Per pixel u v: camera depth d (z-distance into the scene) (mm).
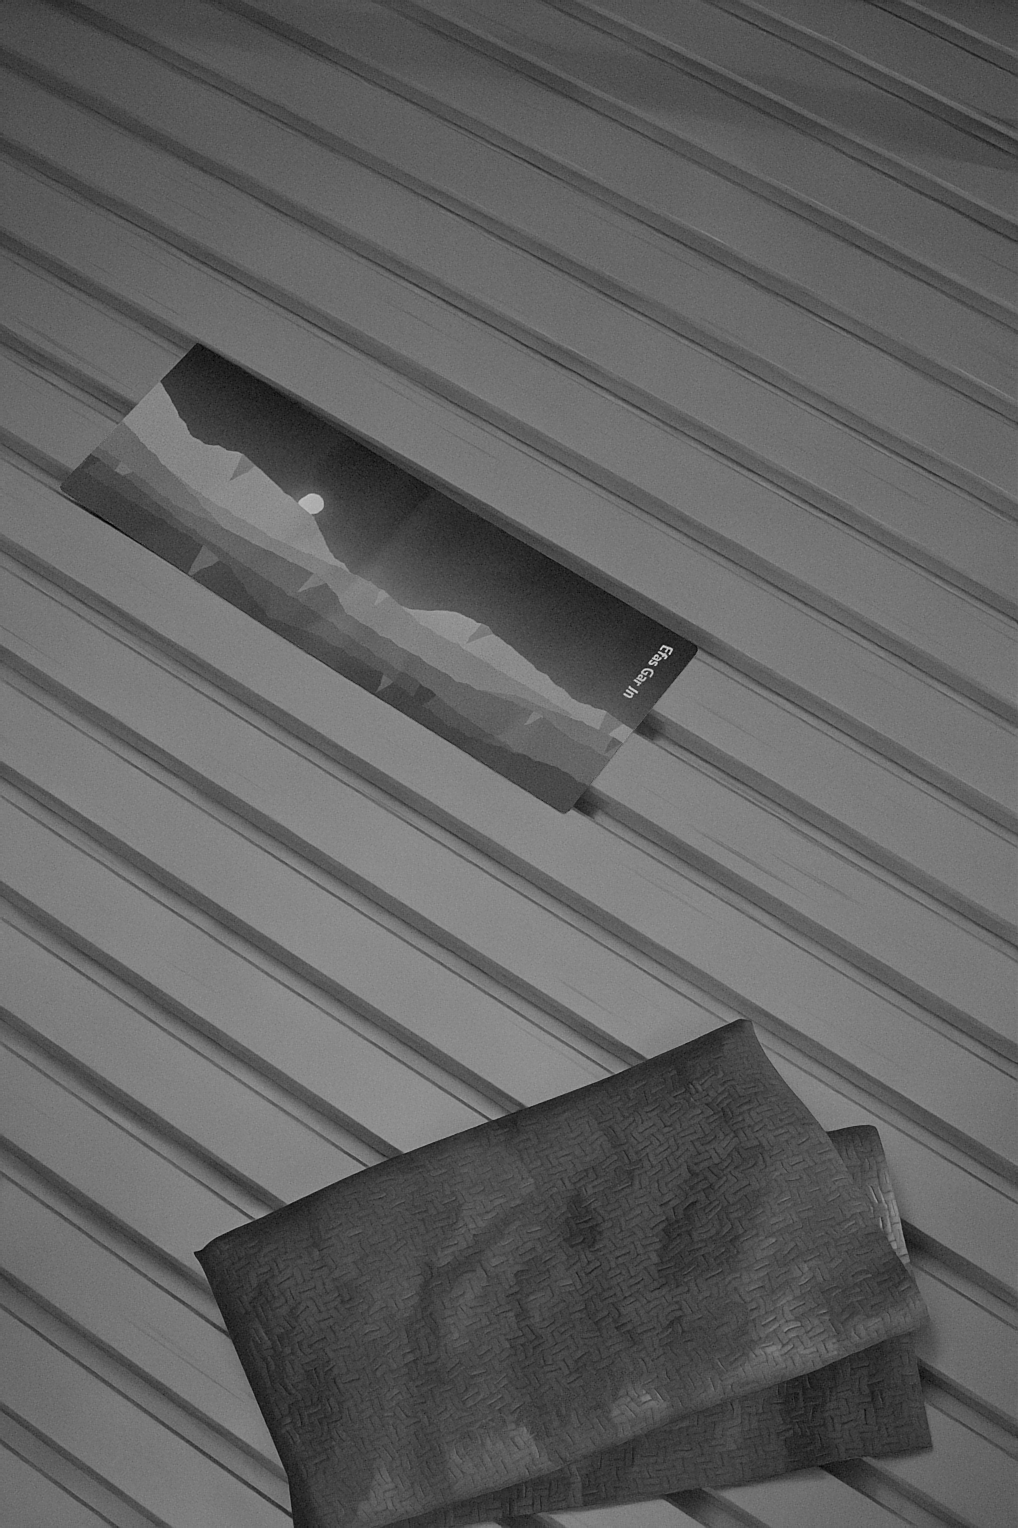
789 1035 1025
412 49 1222
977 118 1189
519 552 1111
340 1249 966
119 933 1054
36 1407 979
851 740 1082
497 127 1201
